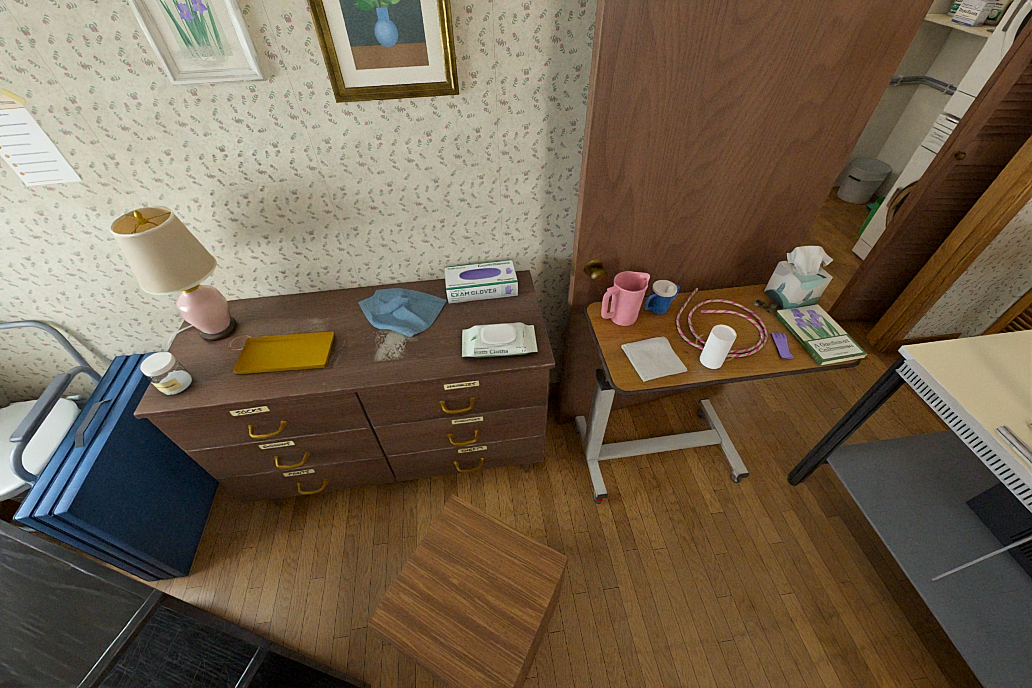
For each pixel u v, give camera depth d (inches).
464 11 41.50
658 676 56.78
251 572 66.08
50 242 51.79
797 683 56.06
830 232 124.85
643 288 54.21
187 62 41.09
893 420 82.33
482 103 47.52
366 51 42.44
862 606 61.77
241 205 51.83
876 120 127.84
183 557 65.36
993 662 49.84
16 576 24.58
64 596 23.85
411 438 59.57
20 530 26.29
